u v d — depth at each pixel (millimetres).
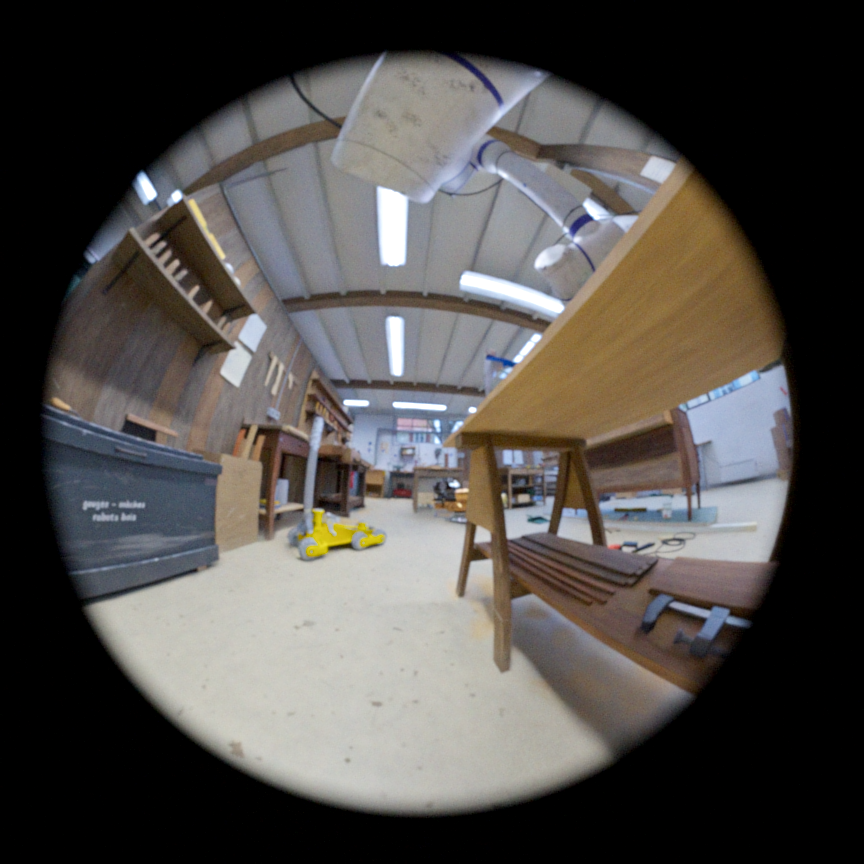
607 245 161
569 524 1489
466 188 808
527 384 281
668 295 58
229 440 948
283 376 1575
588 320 133
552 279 302
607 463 1264
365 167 74
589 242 186
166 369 399
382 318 2584
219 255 367
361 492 3080
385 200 844
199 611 168
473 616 461
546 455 5215
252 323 993
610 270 75
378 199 809
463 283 1729
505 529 413
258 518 933
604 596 170
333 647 278
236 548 632
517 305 2140
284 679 129
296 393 1867
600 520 429
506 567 361
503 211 968
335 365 3783
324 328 2625
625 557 237
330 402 2806
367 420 6125
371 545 1226
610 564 239
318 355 3390
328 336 2835
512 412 403
